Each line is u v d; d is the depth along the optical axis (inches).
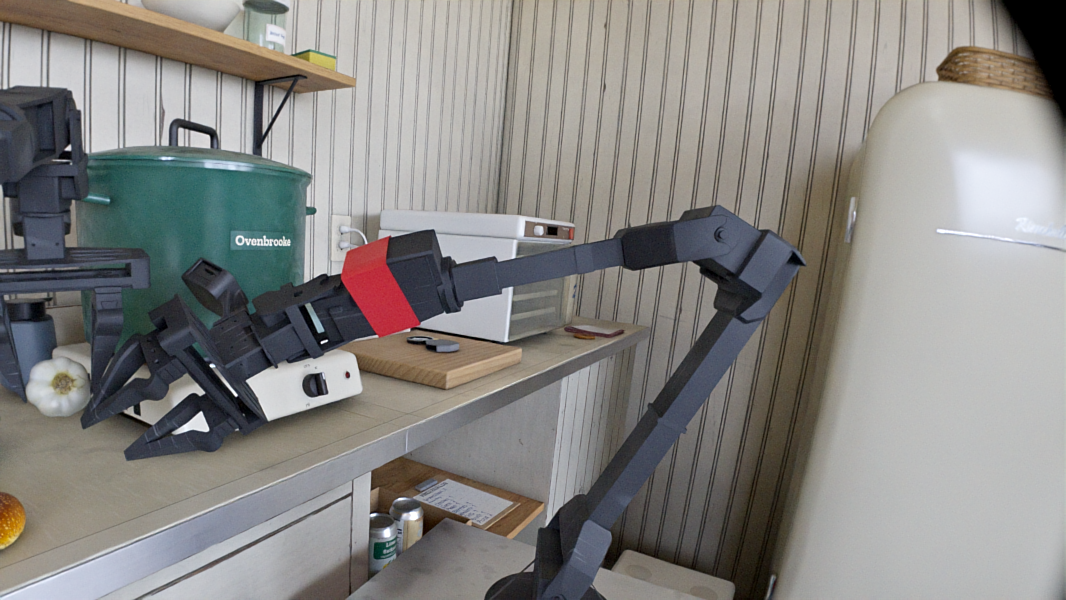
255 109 46.61
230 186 25.38
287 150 50.63
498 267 17.36
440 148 70.32
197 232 25.14
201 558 21.75
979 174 35.32
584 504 19.63
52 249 15.79
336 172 56.25
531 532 57.42
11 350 15.80
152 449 18.52
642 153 72.96
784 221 65.57
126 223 24.55
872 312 40.96
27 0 26.77
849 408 42.86
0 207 32.32
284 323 18.32
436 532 31.76
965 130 35.35
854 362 42.22
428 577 27.56
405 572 27.83
